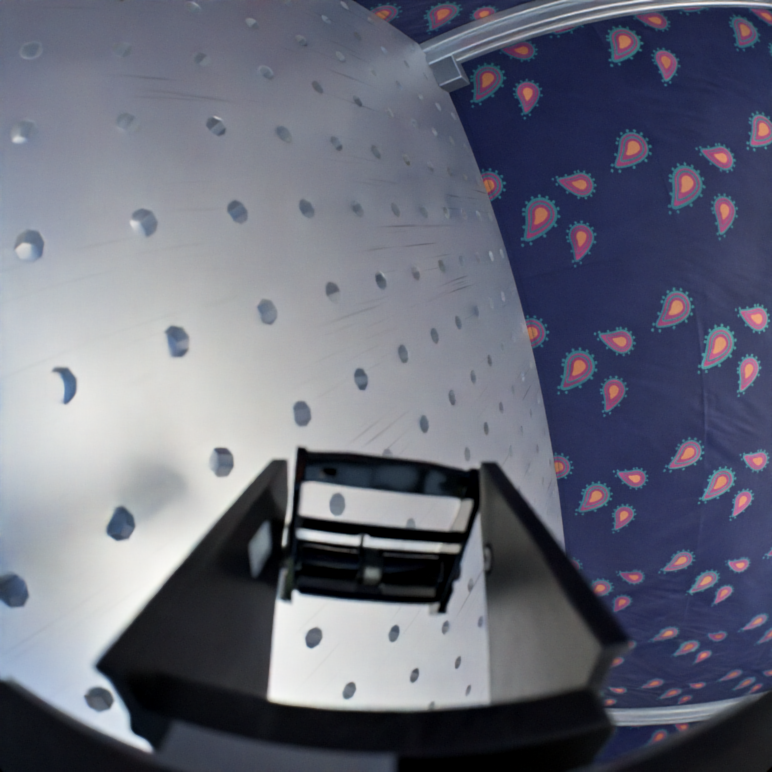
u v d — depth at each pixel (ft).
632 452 1.698
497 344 1.420
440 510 0.946
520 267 1.719
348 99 0.870
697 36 0.844
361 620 0.669
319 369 0.684
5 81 0.228
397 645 0.740
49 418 0.326
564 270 1.621
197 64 0.501
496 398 1.338
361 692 0.628
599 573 1.974
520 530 0.224
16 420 0.292
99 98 0.363
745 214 1.084
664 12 0.870
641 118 1.189
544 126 1.426
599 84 1.219
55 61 0.286
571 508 1.957
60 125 0.321
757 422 1.298
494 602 0.262
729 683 1.577
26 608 0.250
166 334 0.501
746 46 0.711
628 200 1.365
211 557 0.179
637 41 1.025
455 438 1.054
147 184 0.443
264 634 0.246
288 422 0.613
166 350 0.499
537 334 1.782
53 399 0.360
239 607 0.208
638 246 1.412
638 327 1.523
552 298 1.691
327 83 0.806
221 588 0.186
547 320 1.736
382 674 0.686
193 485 0.466
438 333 1.054
